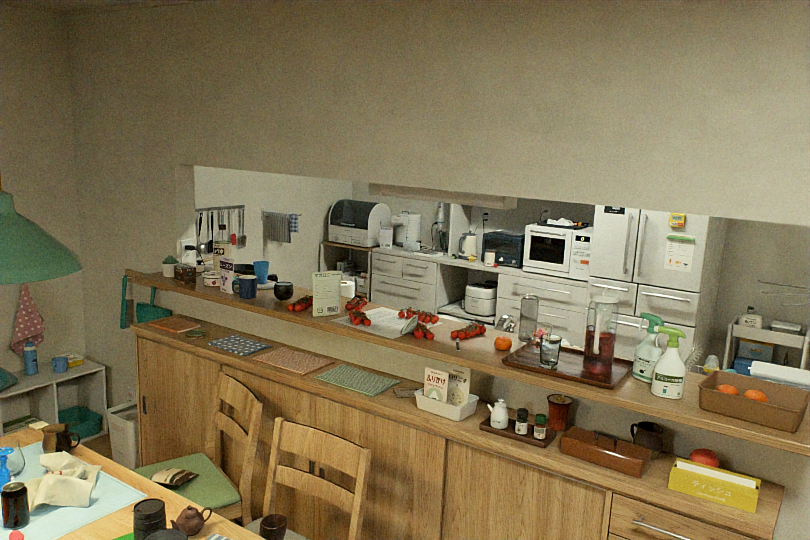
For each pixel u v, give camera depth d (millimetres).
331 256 5937
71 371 3819
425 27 2489
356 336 2559
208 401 3087
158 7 3306
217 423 2887
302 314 2759
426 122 2544
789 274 4193
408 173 2622
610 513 2062
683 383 2014
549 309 4609
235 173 4901
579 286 4893
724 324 4446
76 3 3475
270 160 3027
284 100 2929
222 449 3098
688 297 3878
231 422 2807
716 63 1966
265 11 2918
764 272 4270
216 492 2606
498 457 2277
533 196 2344
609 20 2117
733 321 4160
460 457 2365
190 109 3280
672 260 3898
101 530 1893
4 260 1559
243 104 3073
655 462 2136
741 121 1951
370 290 5609
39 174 3745
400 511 2531
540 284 4620
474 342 2488
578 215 4880
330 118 2800
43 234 1679
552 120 2267
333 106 2783
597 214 4107
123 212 3709
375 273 5411
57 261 1644
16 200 3664
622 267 4067
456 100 2459
